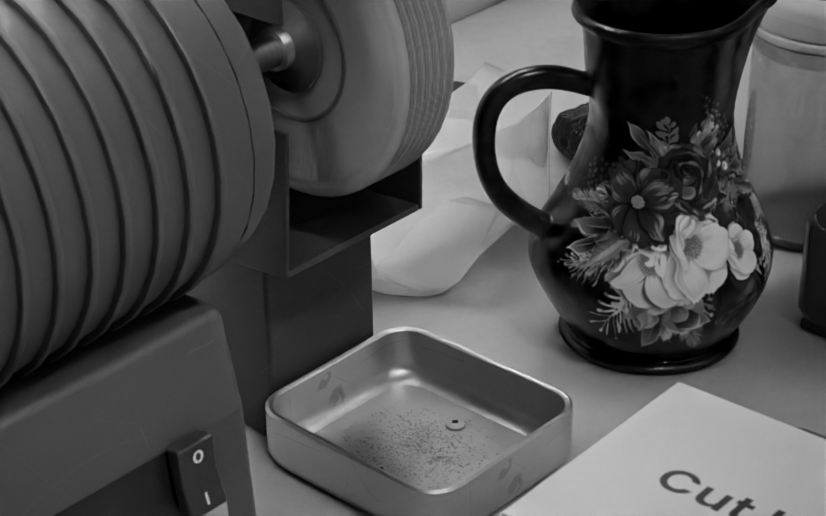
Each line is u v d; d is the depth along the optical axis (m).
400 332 0.743
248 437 0.726
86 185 0.520
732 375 0.744
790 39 0.785
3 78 0.514
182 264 0.565
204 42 0.553
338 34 0.628
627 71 0.693
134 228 0.540
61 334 0.548
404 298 0.817
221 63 0.555
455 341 0.781
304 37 0.638
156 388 0.583
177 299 0.604
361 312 0.733
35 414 0.552
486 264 0.840
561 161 0.931
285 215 0.648
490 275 0.831
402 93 0.617
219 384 0.600
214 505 0.596
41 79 0.517
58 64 0.525
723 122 0.709
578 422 0.721
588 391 0.740
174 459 0.585
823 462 0.568
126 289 0.549
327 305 0.716
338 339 0.729
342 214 0.704
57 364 0.572
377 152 0.637
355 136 0.642
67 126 0.520
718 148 0.711
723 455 0.575
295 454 0.690
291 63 0.646
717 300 0.719
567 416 0.681
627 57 0.689
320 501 0.685
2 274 0.509
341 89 0.638
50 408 0.556
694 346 0.738
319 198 0.714
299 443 0.685
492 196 0.732
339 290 0.719
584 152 0.733
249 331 0.706
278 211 0.650
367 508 0.669
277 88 0.664
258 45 0.637
